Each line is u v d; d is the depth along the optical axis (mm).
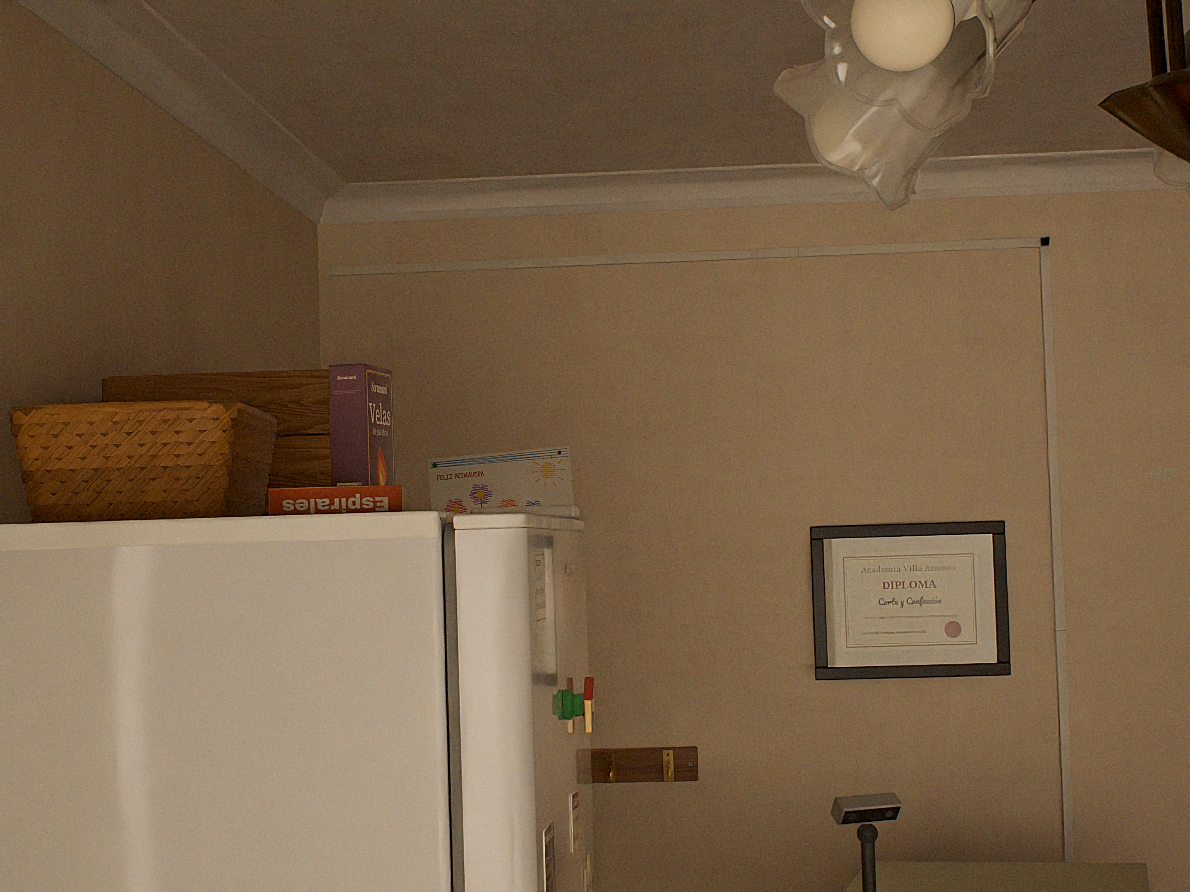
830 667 4281
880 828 4282
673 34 3161
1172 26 1053
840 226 4343
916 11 931
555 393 4372
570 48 3230
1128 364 4286
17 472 2545
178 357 3295
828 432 4326
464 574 1695
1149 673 4255
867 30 940
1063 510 4283
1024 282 4309
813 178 4323
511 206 4383
